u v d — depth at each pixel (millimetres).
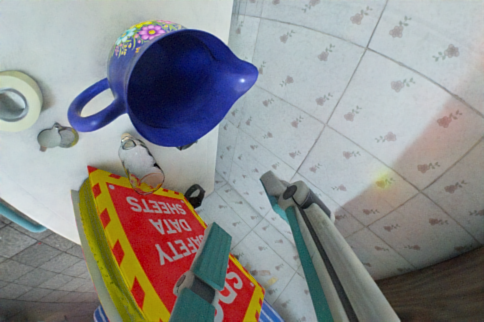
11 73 71
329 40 225
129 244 143
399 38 151
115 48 94
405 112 184
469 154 125
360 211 303
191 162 365
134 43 87
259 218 610
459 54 102
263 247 527
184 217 304
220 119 155
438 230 180
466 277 111
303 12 230
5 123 78
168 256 175
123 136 200
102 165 202
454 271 138
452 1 82
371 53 189
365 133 245
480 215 119
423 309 144
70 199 183
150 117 162
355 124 253
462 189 140
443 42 112
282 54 299
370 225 293
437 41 117
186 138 146
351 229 336
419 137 179
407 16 130
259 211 623
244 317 163
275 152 431
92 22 106
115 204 174
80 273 1155
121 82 93
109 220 146
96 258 126
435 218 182
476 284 89
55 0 73
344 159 294
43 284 819
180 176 365
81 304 1431
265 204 571
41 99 102
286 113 355
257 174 532
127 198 205
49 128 125
